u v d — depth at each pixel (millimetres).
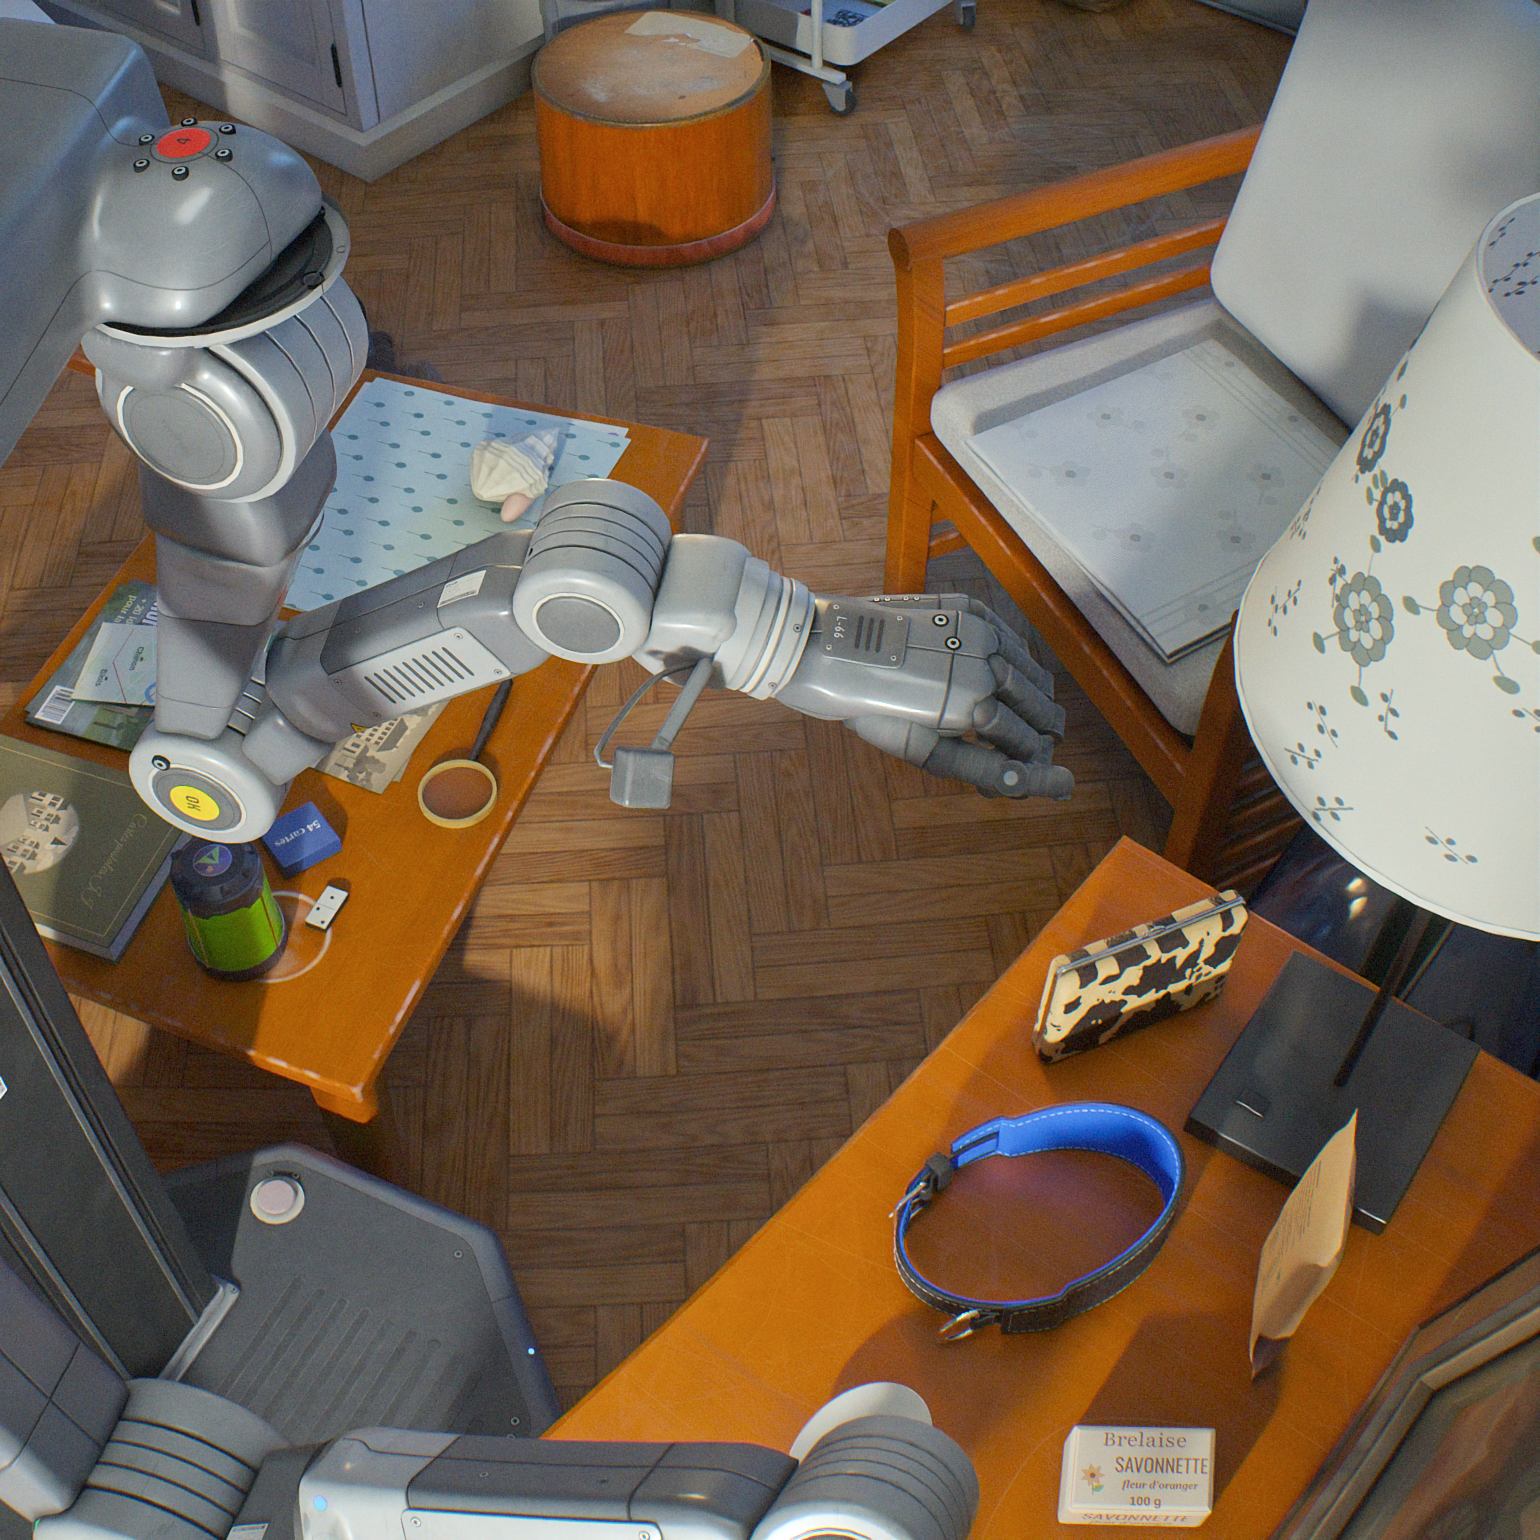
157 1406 667
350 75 3116
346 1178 1521
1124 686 1714
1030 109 3178
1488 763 608
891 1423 542
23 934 1076
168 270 773
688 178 2826
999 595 2295
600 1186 1741
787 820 2070
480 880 1685
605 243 2925
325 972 1612
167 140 797
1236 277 1910
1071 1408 832
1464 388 604
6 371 727
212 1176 1534
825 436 2572
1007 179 3014
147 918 1679
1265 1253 825
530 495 2020
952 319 1958
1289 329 1836
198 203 774
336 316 854
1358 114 1718
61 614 2475
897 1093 1005
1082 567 1705
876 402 2615
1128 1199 923
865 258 2886
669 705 2228
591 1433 866
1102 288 2757
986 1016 1034
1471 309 606
